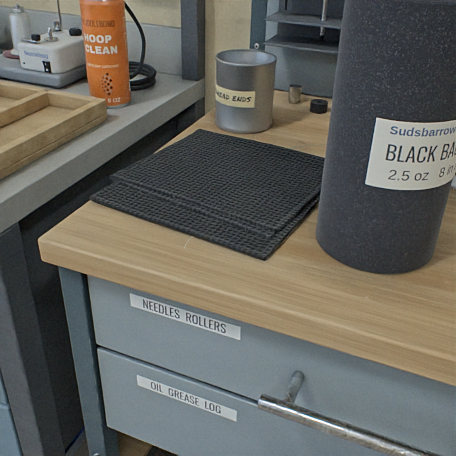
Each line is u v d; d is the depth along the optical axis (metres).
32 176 0.583
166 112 0.811
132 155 0.821
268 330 0.434
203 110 0.934
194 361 0.487
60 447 0.740
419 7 0.331
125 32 0.737
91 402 0.575
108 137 0.684
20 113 0.698
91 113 0.695
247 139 0.630
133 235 0.470
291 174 0.559
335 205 0.427
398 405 0.418
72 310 0.514
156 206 0.505
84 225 0.482
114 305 0.494
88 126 0.695
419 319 0.387
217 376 0.484
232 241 0.457
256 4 0.784
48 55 0.815
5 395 0.670
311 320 0.386
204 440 0.536
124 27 0.731
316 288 0.414
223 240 0.458
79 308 0.508
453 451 0.417
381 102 0.367
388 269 0.428
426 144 0.374
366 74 0.366
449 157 0.389
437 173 0.391
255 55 0.693
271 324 0.403
